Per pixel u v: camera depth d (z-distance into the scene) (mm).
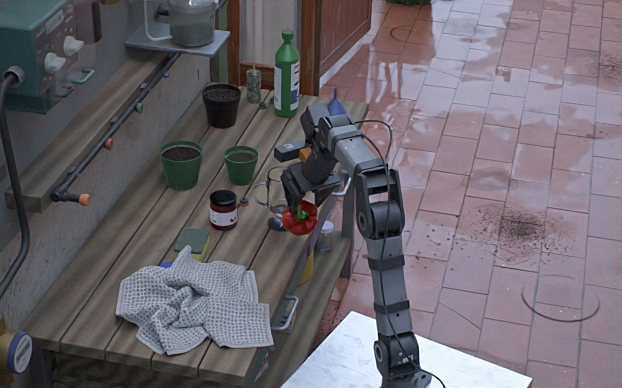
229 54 3446
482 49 5099
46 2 2089
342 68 4887
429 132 4403
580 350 3277
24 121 2235
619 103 4664
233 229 2682
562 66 4963
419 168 4160
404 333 2203
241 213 2744
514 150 4297
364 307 3426
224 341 2299
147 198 2791
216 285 2480
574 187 4071
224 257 2582
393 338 2189
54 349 2323
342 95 4662
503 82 4808
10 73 2043
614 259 3683
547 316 3411
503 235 3788
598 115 4565
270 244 2631
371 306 3432
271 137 3078
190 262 2527
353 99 4633
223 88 3146
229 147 3025
